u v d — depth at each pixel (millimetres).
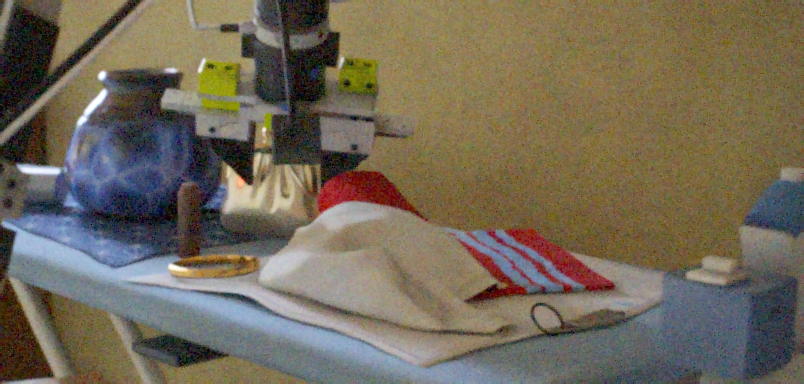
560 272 1020
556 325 887
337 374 832
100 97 1231
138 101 1209
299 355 856
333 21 1396
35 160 1826
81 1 1735
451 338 856
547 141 1213
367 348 837
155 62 1630
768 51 1043
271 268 965
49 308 1870
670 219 1128
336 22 1393
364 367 817
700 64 1090
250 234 1166
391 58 1342
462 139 1286
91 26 1724
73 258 1075
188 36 1576
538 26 1205
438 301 910
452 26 1279
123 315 1003
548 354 827
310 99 1069
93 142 1200
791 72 1031
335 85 1096
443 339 854
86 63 685
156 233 1165
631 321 904
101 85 1721
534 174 1228
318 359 844
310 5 1019
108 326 1774
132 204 1197
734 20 1062
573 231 1203
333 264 909
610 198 1170
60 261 1069
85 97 1752
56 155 1821
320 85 1071
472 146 1278
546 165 1217
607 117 1163
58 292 1069
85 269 1043
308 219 1139
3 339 1823
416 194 1338
